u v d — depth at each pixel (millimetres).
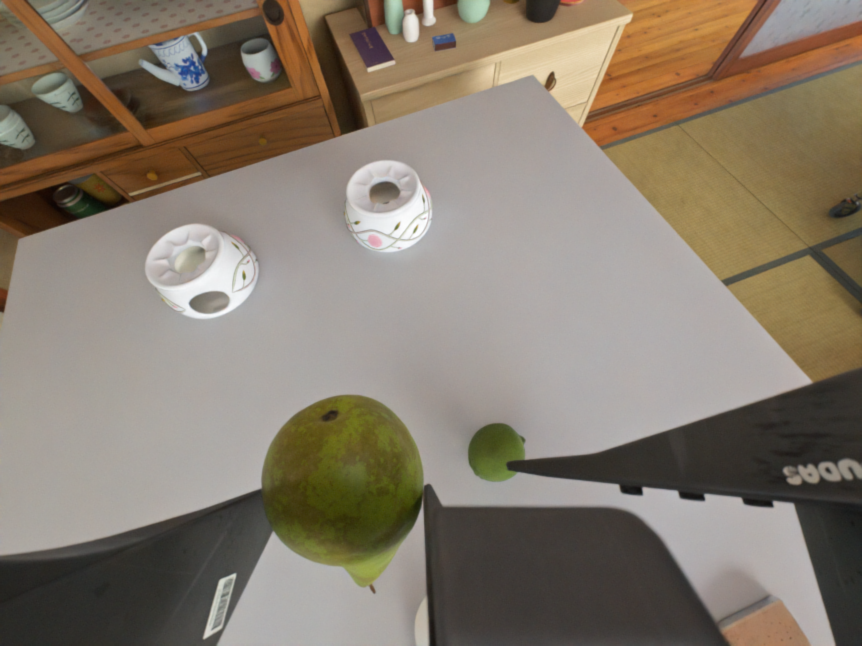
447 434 414
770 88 1691
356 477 96
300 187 609
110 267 564
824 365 1119
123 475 422
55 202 912
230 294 484
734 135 1577
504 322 470
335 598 354
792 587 331
